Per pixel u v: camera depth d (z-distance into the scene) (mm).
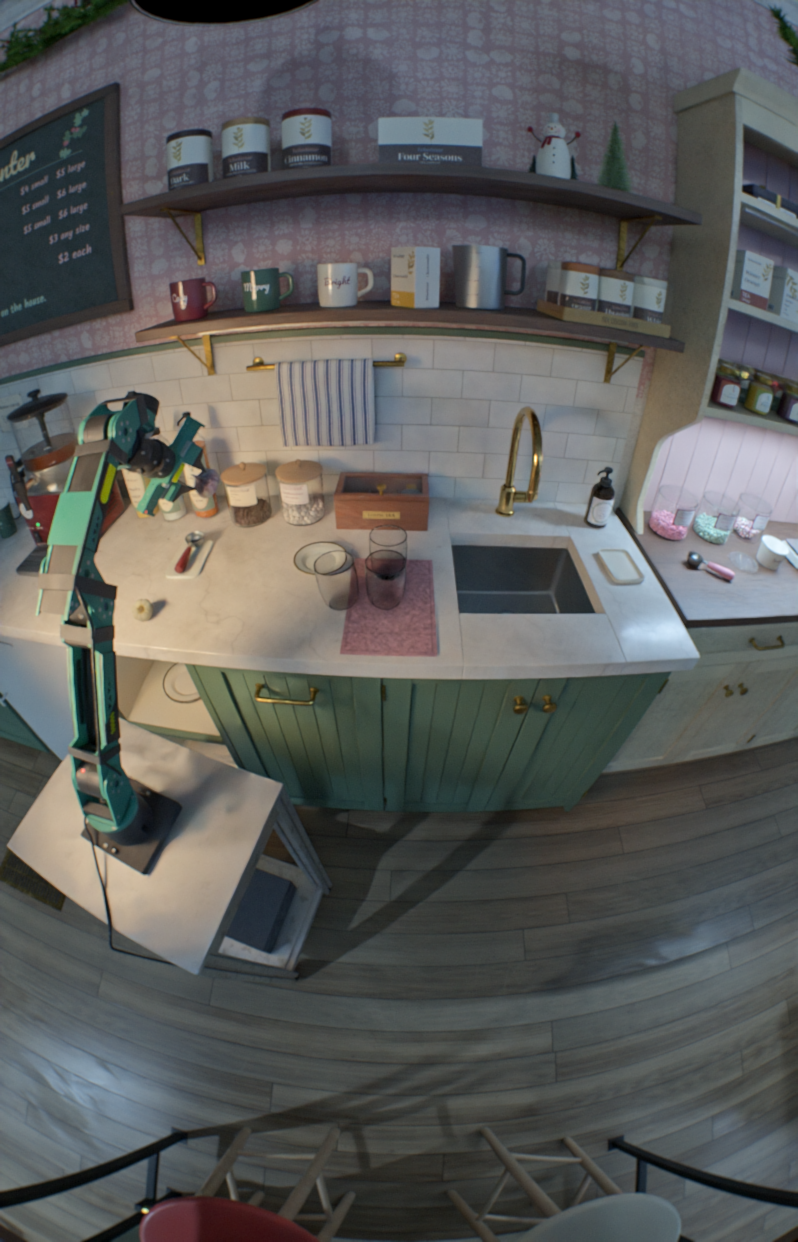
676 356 876
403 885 1174
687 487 1181
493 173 603
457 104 657
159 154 713
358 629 848
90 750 539
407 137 616
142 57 523
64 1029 596
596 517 1116
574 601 1056
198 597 922
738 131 426
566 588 1115
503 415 1109
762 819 1161
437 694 907
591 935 977
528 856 1230
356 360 977
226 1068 638
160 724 1102
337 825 1345
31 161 641
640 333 759
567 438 1133
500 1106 554
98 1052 571
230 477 1072
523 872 1186
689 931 905
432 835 1315
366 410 1049
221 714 990
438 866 1224
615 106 602
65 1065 487
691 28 384
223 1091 571
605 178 640
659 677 853
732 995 664
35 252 813
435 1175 366
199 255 881
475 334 982
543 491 1234
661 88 538
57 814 574
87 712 546
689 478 1163
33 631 815
